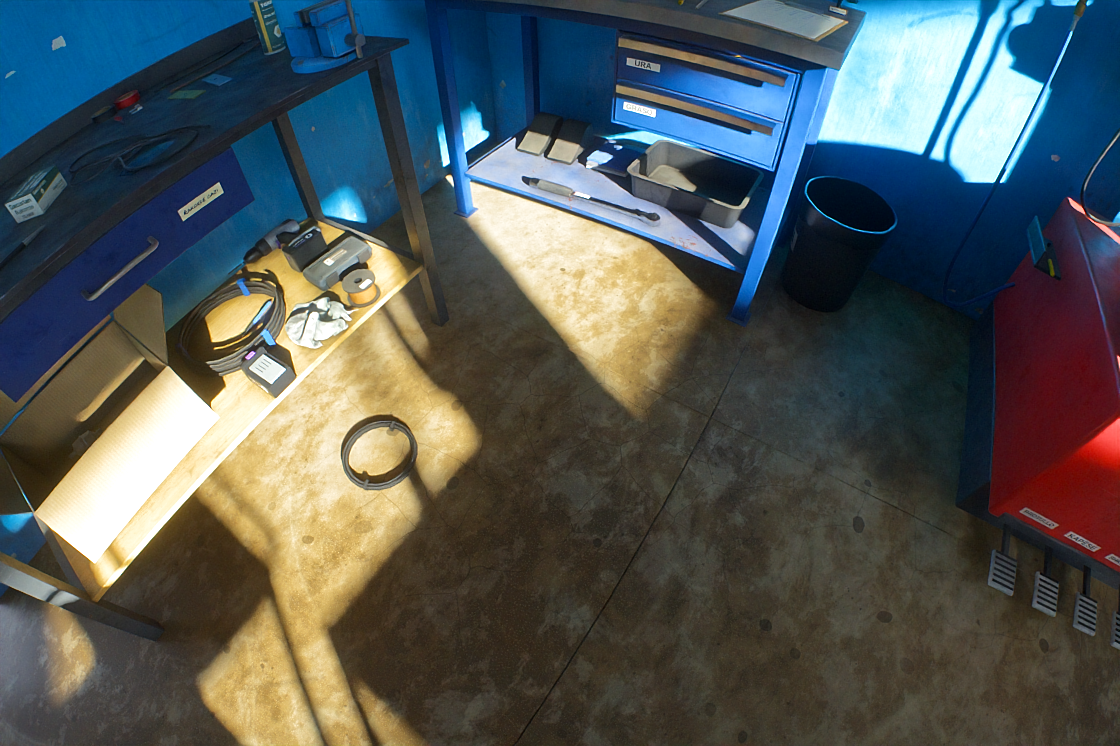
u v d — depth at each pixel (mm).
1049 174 1101
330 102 1454
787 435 1322
